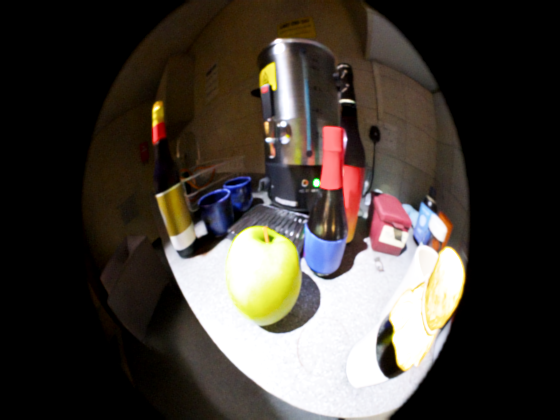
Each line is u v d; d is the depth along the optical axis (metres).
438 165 0.134
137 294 0.438
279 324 0.137
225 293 0.175
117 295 0.218
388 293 0.128
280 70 0.193
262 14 0.237
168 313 0.832
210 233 0.275
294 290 0.108
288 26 0.262
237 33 0.364
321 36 0.240
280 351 0.110
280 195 0.333
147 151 1.234
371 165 0.401
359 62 0.226
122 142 0.661
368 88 0.268
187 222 0.221
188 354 0.585
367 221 0.266
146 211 1.466
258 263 0.098
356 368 0.054
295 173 0.288
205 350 0.663
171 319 0.792
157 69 0.446
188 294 0.165
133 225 1.209
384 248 0.187
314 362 0.094
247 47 0.413
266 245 0.110
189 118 0.873
